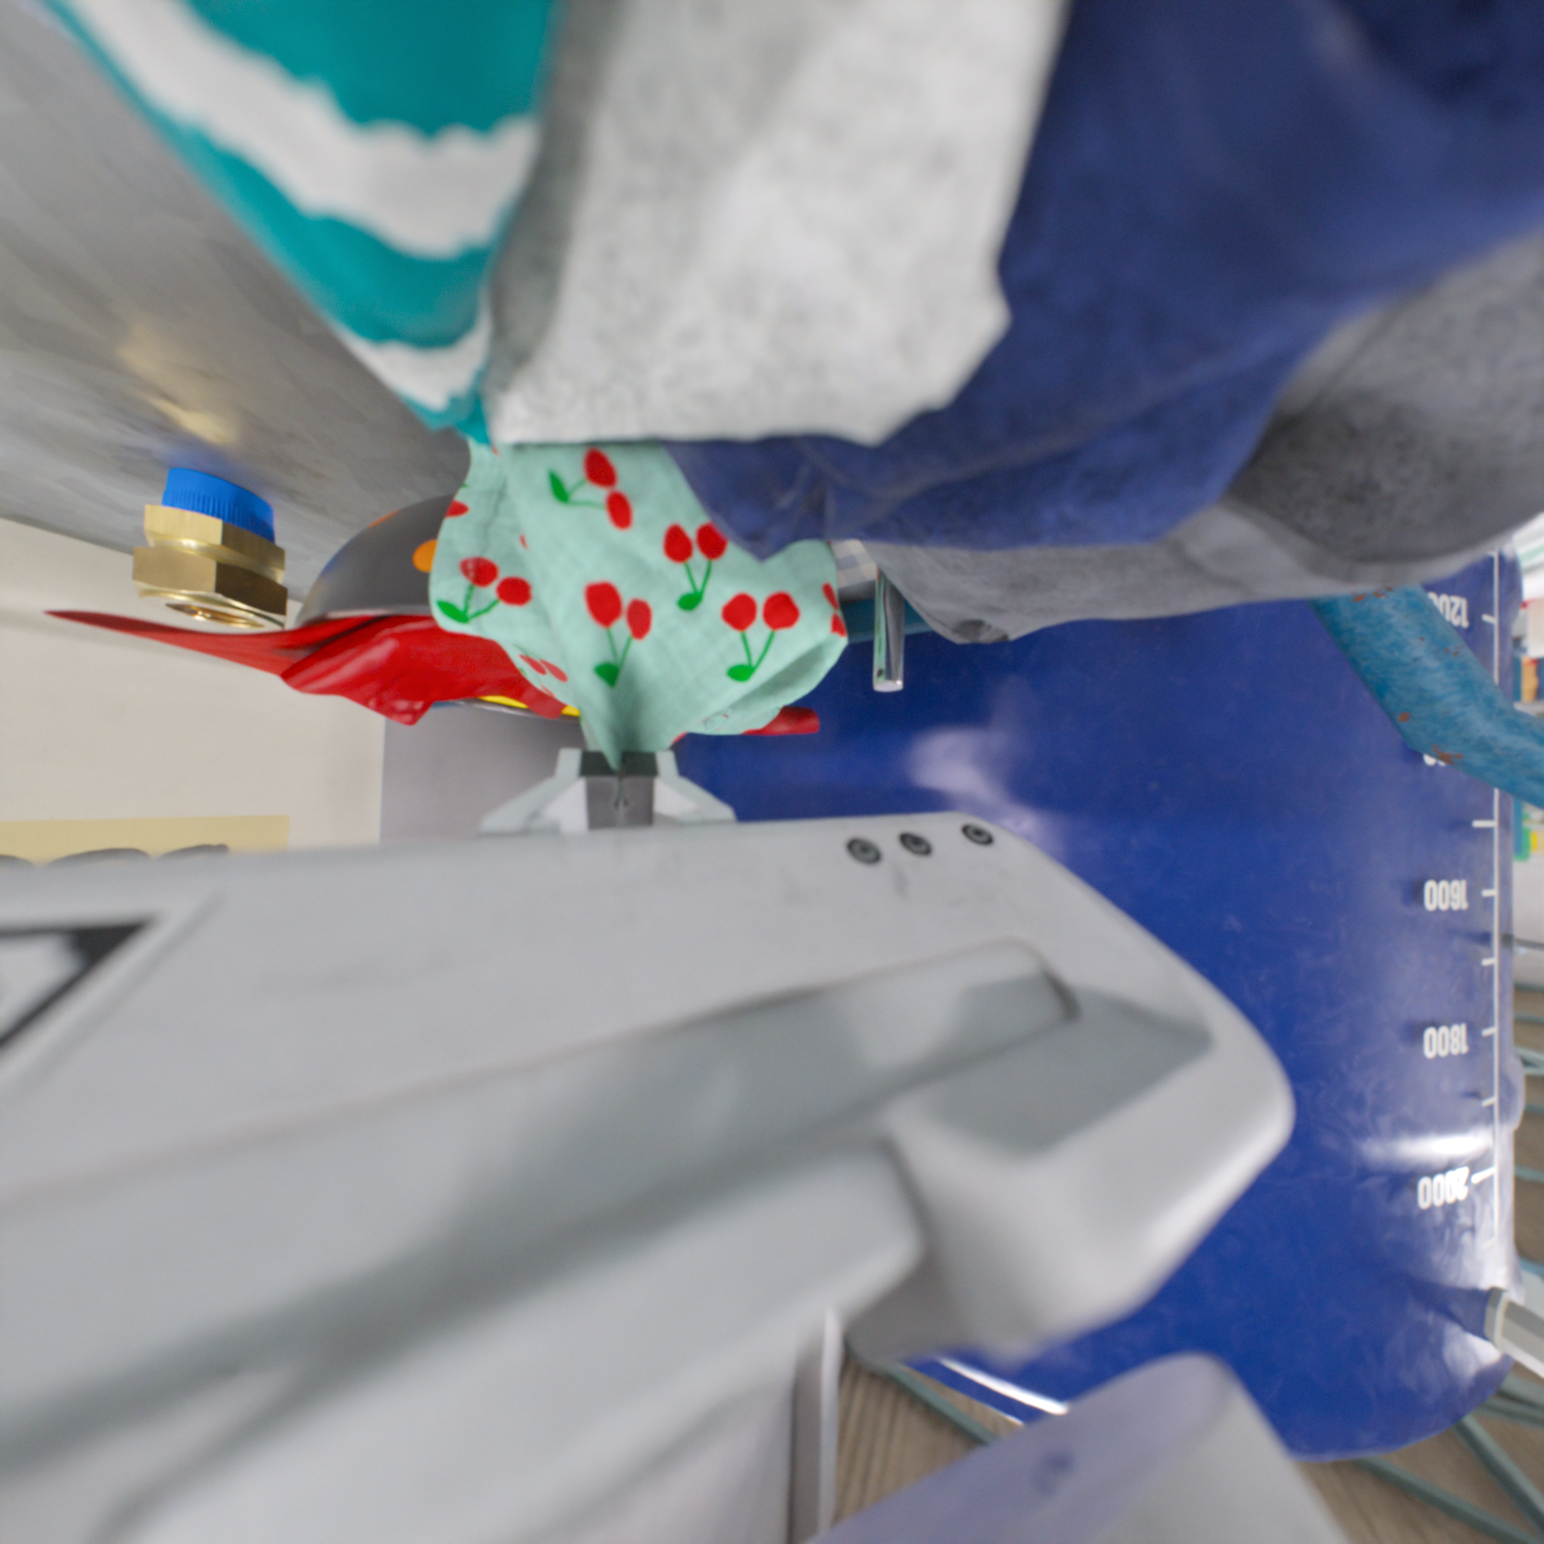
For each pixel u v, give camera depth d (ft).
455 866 0.192
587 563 0.301
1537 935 23.644
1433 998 1.096
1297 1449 1.023
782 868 0.243
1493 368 0.201
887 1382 8.855
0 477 0.567
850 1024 0.181
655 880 0.213
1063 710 1.144
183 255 0.319
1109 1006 0.207
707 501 0.273
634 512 0.317
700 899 0.209
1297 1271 1.043
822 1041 0.172
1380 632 0.489
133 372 0.413
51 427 0.482
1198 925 1.071
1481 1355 1.118
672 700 0.387
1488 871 1.178
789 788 1.524
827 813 1.424
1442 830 1.110
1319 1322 1.040
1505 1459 8.153
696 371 0.166
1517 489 0.227
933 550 0.363
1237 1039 0.182
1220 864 1.069
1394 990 1.071
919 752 1.277
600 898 0.196
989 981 0.218
